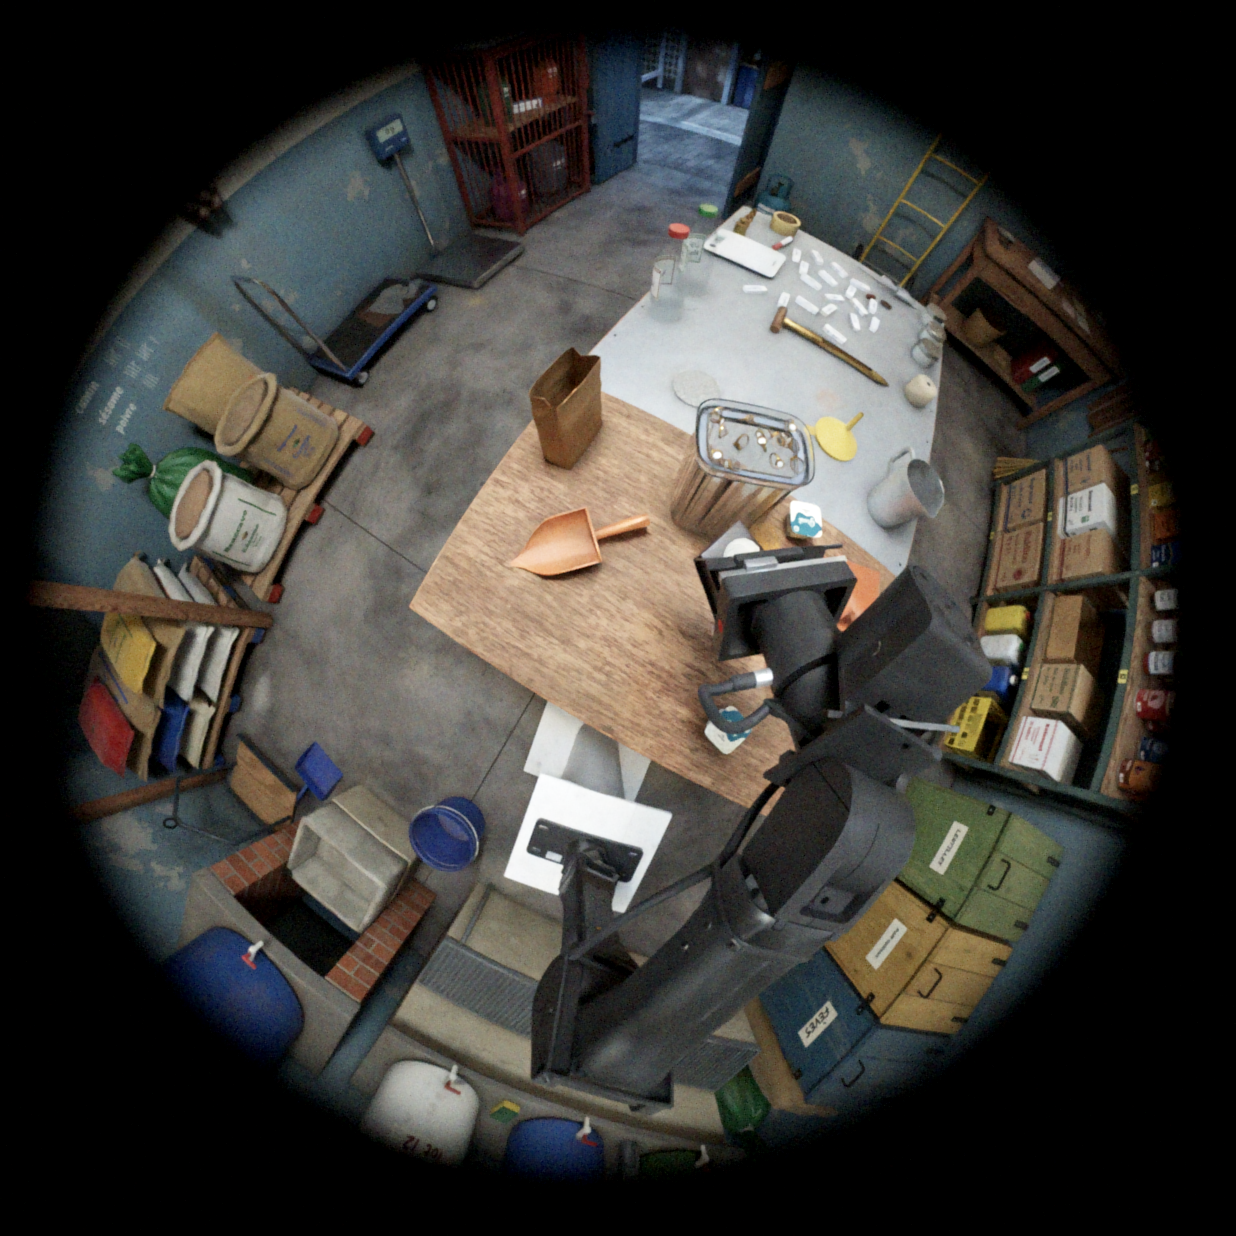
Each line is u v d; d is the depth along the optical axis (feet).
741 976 0.389
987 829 2.519
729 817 4.599
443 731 4.745
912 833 0.382
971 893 2.223
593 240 5.773
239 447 3.136
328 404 4.872
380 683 4.812
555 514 2.204
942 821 3.187
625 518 2.200
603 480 2.226
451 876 4.491
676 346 2.347
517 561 2.167
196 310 2.669
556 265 5.663
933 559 4.983
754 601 0.828
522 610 2.145
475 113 3.608
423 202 4.469
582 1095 2.254
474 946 3.177
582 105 3.871
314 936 3.353
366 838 3.661
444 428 5.223
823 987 2.964
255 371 3.565
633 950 4.339
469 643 2.126
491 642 2.126
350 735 4.723
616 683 2.101
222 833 3.664
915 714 0.467
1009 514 4.462
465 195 4.958
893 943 2.651
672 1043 0.389
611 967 0.775
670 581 2.159
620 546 2.182
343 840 3.348
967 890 2.304
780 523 2.197
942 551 5.000
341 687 4.801
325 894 3.193
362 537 5.044
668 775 4.679
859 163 3.775
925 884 2.836
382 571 4.984
